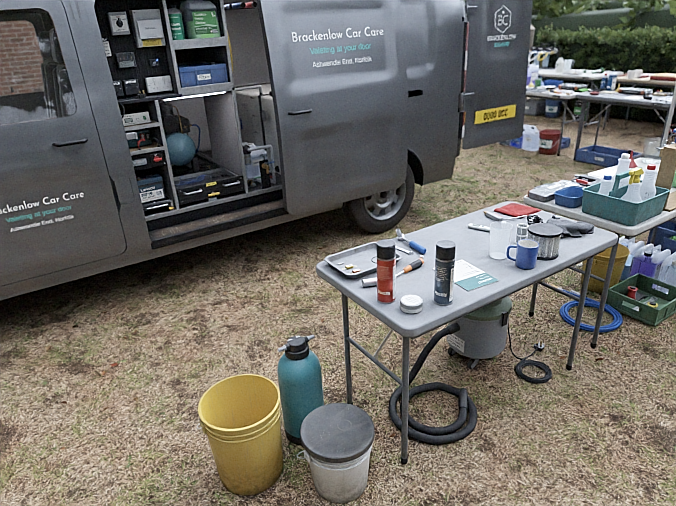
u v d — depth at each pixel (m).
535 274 1.860
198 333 2.945
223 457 1.816
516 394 2.331
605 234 2.145
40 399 2.481
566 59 8.227
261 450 1.816
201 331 2.966
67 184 2.706
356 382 2.475
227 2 4.423
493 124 4.521
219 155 3.807
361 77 3.416
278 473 1.953
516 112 4.617
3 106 3.900
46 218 2.710
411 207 4.689
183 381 2.550
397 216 4.163
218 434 1.752
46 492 1.965
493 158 6.077
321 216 4.603
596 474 1.901
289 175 3.346
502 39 4.256
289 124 3.214
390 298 1.715
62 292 3.512
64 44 2.523
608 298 2.928
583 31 8.058
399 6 3.447
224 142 3.629
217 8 3.063
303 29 3.121
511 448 2.043
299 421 2.058
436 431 2.108
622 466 1.929
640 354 2.542
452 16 3.716
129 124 3.017
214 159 3.940
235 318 3.074
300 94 3.196
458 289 1.787
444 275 1.641
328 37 3.222
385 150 3.731
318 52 3.208
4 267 2.684
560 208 2.457
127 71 2.959
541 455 2.004
